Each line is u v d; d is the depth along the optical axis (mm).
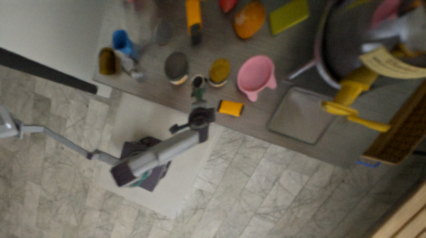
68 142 1001
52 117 2051
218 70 840
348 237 1682
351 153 905
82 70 1329
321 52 654
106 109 1873
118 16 972
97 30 1300
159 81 1018
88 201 2282
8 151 2353
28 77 1977
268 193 1737
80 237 2500
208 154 1751
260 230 1862
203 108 671
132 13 952
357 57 535
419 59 428
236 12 850
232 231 1939
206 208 1932
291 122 924
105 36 1016
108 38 1015
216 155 1747
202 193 1894
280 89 897
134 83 1053
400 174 1452
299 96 885
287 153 1598
